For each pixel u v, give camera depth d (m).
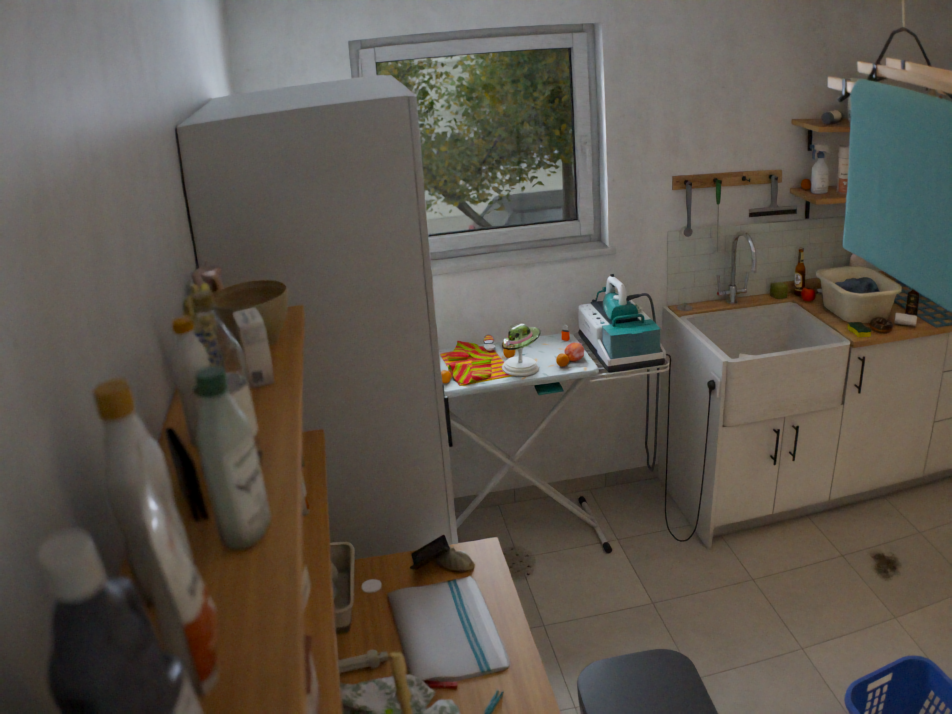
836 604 3.062
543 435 3.817
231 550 1.026
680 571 3.369
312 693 1.118
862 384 3.318
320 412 2.078
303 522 1.631
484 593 2.001
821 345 3.201
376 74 3.107
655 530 3.646
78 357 0.962
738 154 3.439
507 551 3.590
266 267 1.903
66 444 0.877
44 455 0.802
